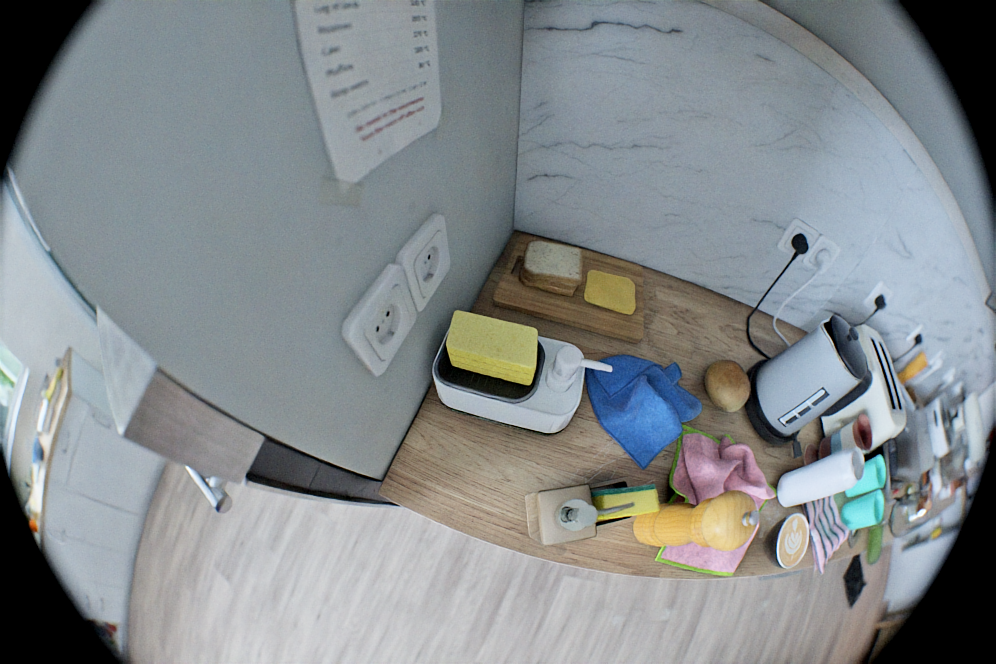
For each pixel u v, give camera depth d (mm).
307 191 142
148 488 682
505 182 507
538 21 305
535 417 345
